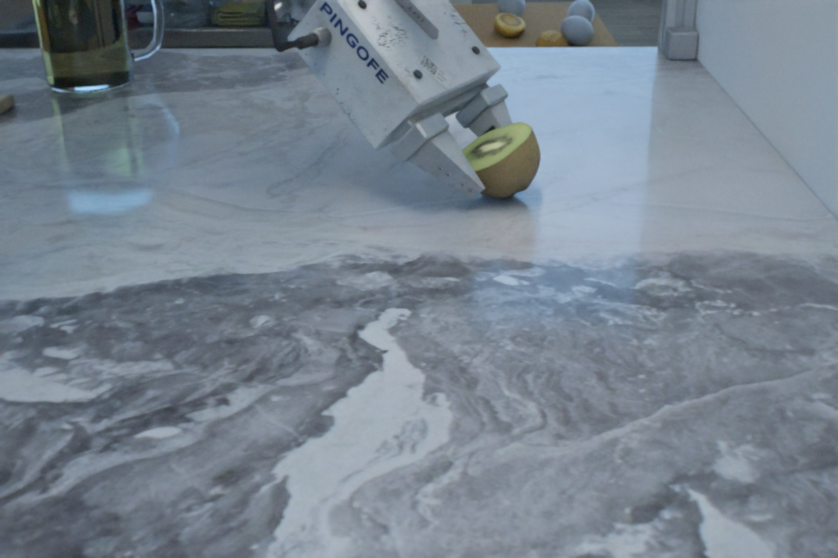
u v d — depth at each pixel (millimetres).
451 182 606
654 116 800
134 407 421
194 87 906
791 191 642
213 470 380
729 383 431
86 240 586
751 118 783
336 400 424
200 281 533
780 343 463
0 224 611
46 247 578
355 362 452
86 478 377
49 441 399
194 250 570
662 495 362
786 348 458
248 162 711
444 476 375
